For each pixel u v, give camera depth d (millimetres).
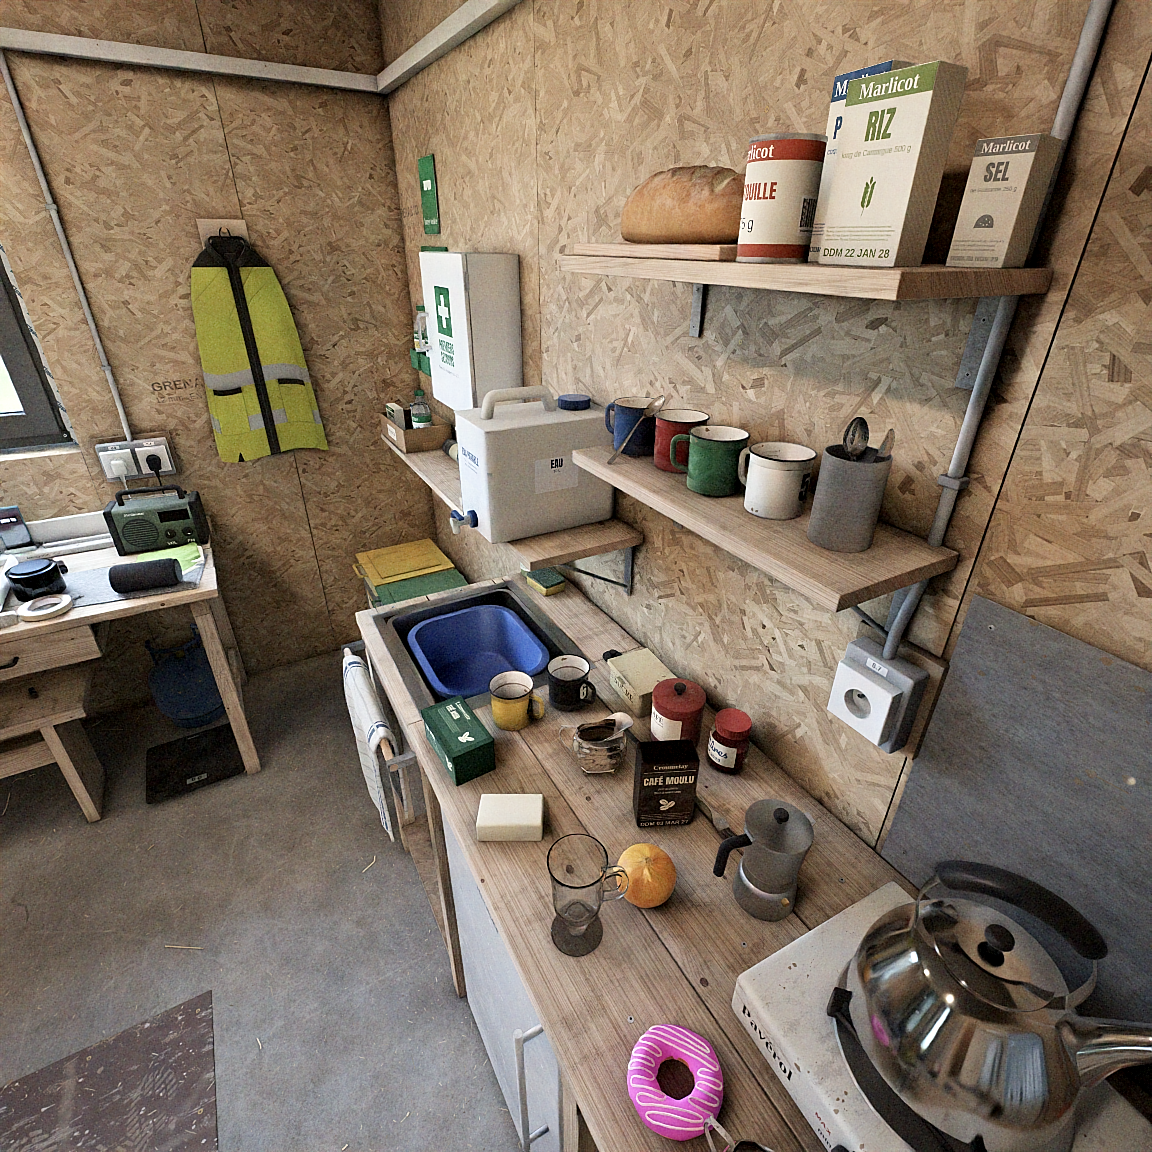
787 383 894
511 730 1164
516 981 926
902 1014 563
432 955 1640
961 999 536
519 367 1643
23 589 1726
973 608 725
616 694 1266
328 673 2701
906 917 616
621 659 1267
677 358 1093
